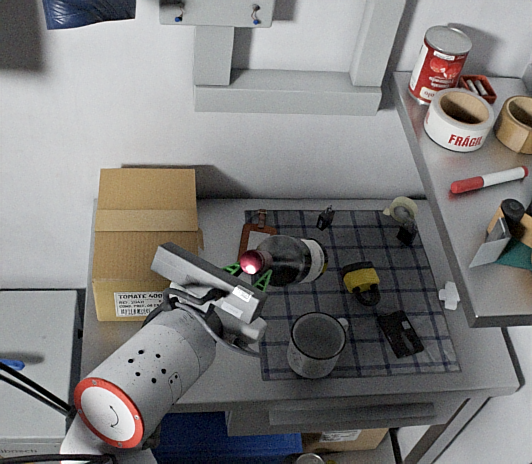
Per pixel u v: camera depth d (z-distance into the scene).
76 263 1.518
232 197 1.393
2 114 1.162
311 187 1.392
